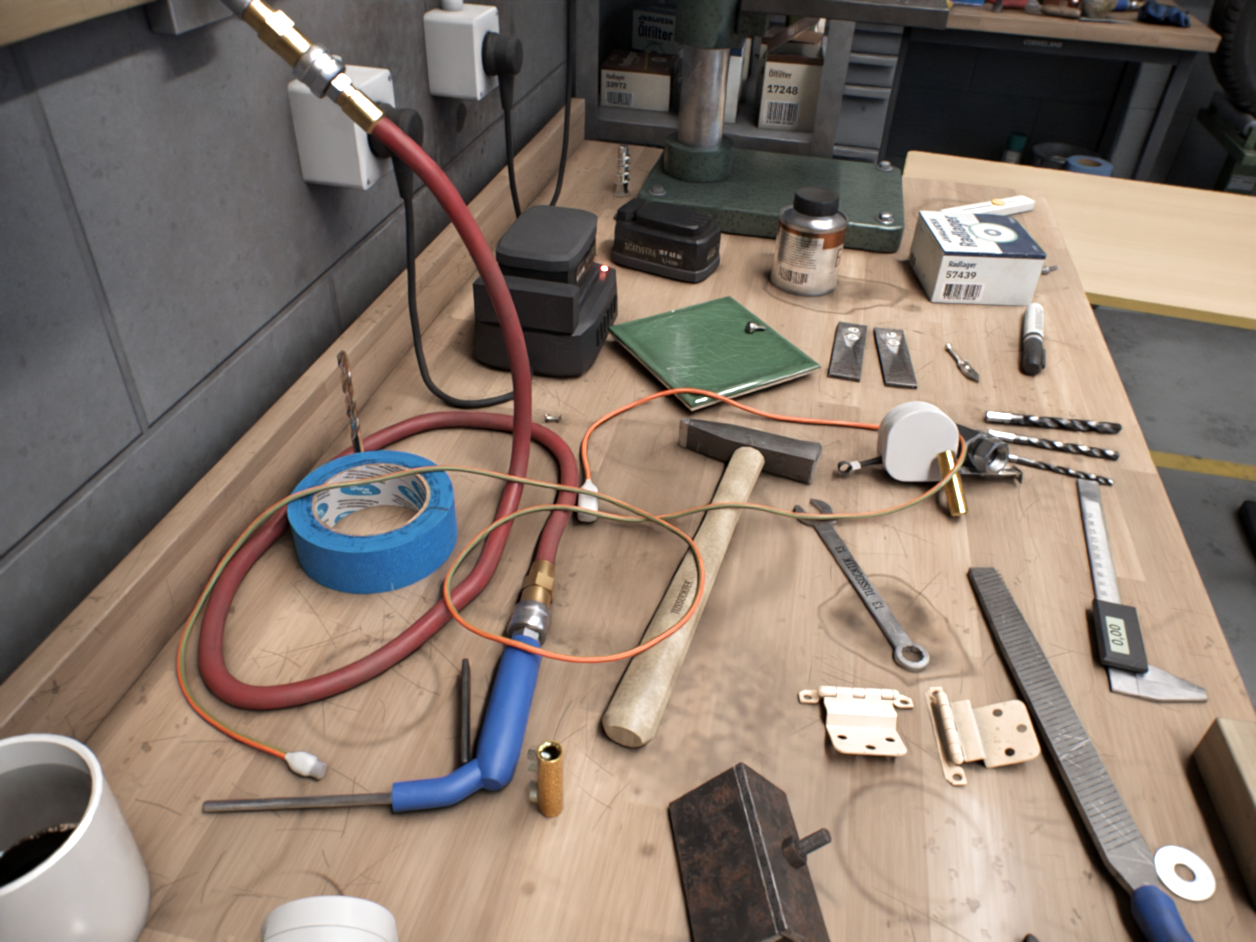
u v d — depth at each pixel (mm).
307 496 646
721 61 1116
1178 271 1545
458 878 470
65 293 508
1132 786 532
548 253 812
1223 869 493
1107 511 735
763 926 427
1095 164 2992
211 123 606
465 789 496
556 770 475
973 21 2587
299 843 481
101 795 397
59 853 373
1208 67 3059
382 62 823
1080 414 849
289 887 462
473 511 700
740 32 1088
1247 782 496
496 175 1164
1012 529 712
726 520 674
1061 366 918
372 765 520
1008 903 473
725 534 664
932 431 728
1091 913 470
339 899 399
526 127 1251
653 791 515
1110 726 565
